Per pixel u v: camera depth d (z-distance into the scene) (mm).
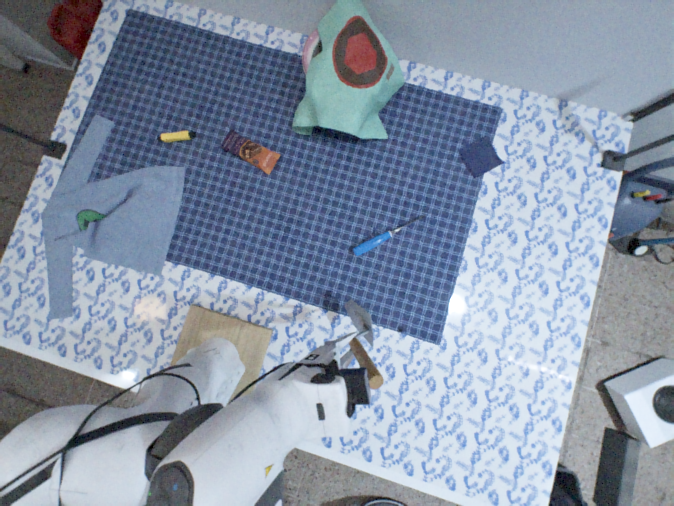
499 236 682
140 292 699
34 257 717
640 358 1326
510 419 643
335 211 700
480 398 649
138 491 284
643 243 1303
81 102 752
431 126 712
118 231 712
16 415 1402
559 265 670
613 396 1262
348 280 683
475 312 667
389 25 648
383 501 1276
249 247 699
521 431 640
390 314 673
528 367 652
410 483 640
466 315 667
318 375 287
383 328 671
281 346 675
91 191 719
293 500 1321
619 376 1322
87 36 1273
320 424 264
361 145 713
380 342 668
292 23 724
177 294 696
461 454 640
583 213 680
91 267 709
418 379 658
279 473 238
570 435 1306
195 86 744
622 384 1244
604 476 1261
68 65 1446
